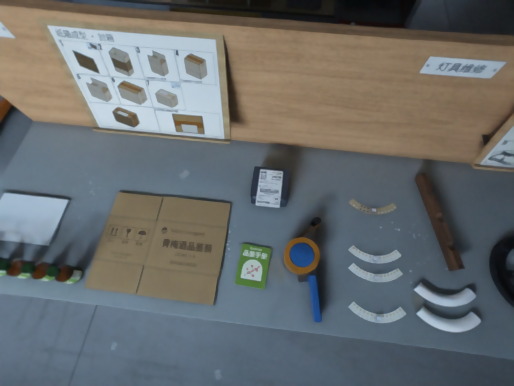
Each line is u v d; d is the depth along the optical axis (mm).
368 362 1428
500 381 1398
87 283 825
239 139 1035
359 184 970
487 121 796
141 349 1452
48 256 865
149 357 1437
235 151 1025
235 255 868
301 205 938
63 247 877
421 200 945
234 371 1412
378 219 917
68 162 1006
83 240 887
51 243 882
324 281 836
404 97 748
